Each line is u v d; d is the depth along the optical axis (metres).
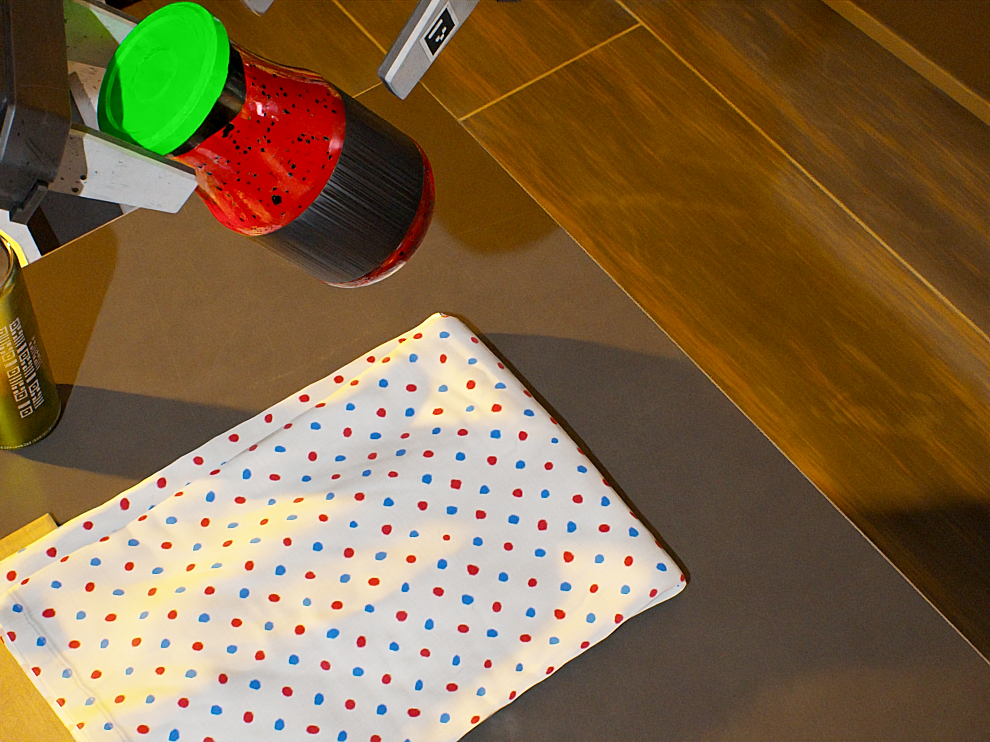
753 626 1.039
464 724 0.991
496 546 1.047
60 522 1.072
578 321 1.155
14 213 0.746
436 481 1.065
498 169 1.224
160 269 1.175
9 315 1.011
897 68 2.557
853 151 2.472
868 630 1.038
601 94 2.525
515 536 1.052
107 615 1.022
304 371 1.132
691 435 1.109
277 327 1.150
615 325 1.154
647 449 1.103
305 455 1.083
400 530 1.049
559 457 1.073
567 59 2.561
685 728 1.004
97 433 1.106
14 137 0.727
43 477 1.089
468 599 1.032
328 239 0.835
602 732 1.003
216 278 1.171
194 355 1.138
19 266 1.011
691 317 2.317
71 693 0.997
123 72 0.803
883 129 2.494
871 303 2.332
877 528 2.151
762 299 2.334
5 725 0.996
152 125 0.778
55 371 1.130
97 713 0.982
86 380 1.127
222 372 1.131
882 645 1.033
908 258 2.373
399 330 1.150
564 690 1.016
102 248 1.184
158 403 1.118
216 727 0.980
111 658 1.004
